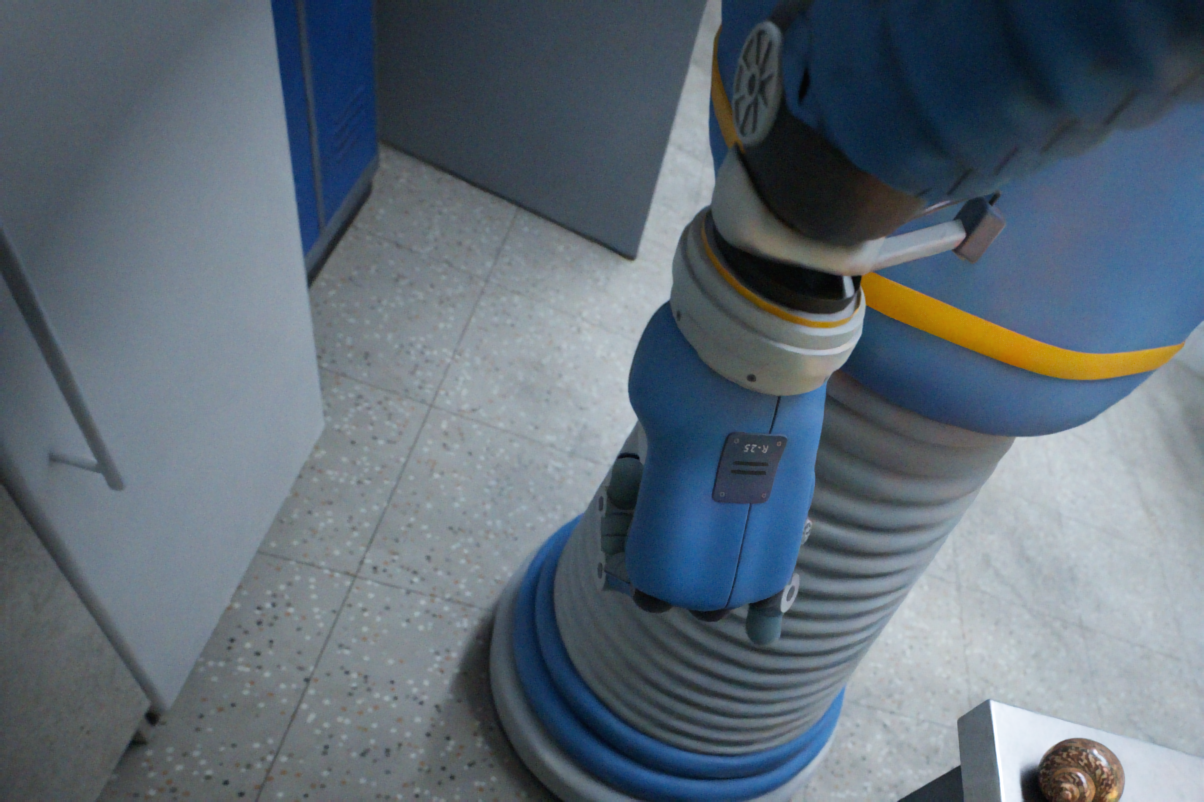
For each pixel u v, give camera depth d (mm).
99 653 730
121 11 539
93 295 588
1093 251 468
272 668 1031
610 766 993
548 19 1414
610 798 1034
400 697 1089
